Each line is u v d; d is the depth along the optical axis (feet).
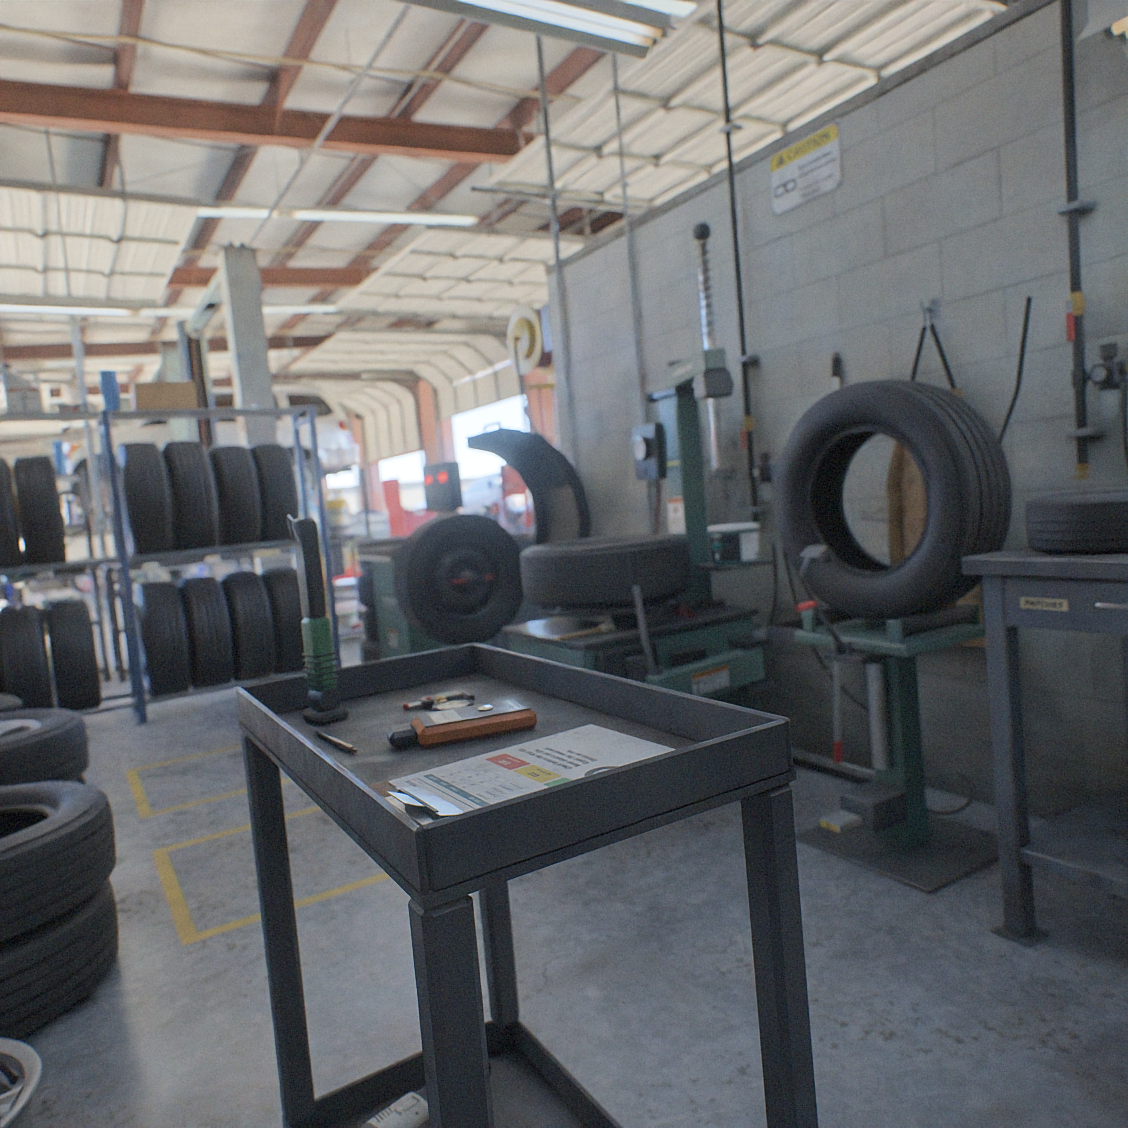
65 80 22.081
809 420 8.350
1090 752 8.204
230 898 8.512
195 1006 6.670
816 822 9.059
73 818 6.934
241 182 28.808
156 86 23.009
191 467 16.706
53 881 6.606
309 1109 4.384
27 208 24.540
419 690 4.653
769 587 11.602
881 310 9.618
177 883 8.988
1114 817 6.914
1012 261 8.313
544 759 3.180
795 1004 2.883
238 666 17.438
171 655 16.451
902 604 7.688
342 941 7.448
